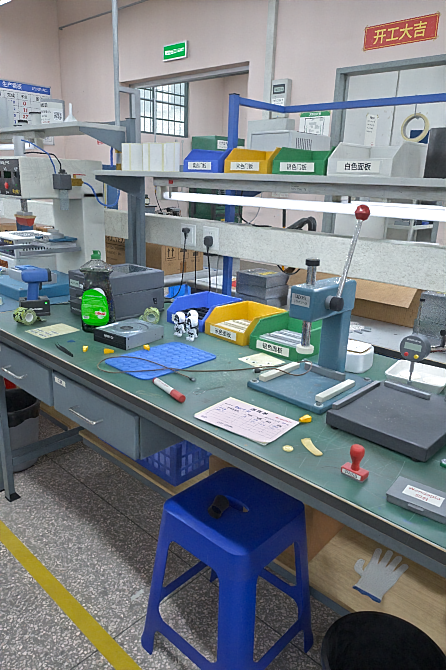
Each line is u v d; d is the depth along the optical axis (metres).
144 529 1.893
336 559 1.523
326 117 4.185
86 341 1.591
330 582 1.434
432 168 1.160
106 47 5.932
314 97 4.225
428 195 1.153
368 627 1.189
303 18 4.155
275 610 1.557
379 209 1.254
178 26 5.103
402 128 1.849
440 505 0.809
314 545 1.508
